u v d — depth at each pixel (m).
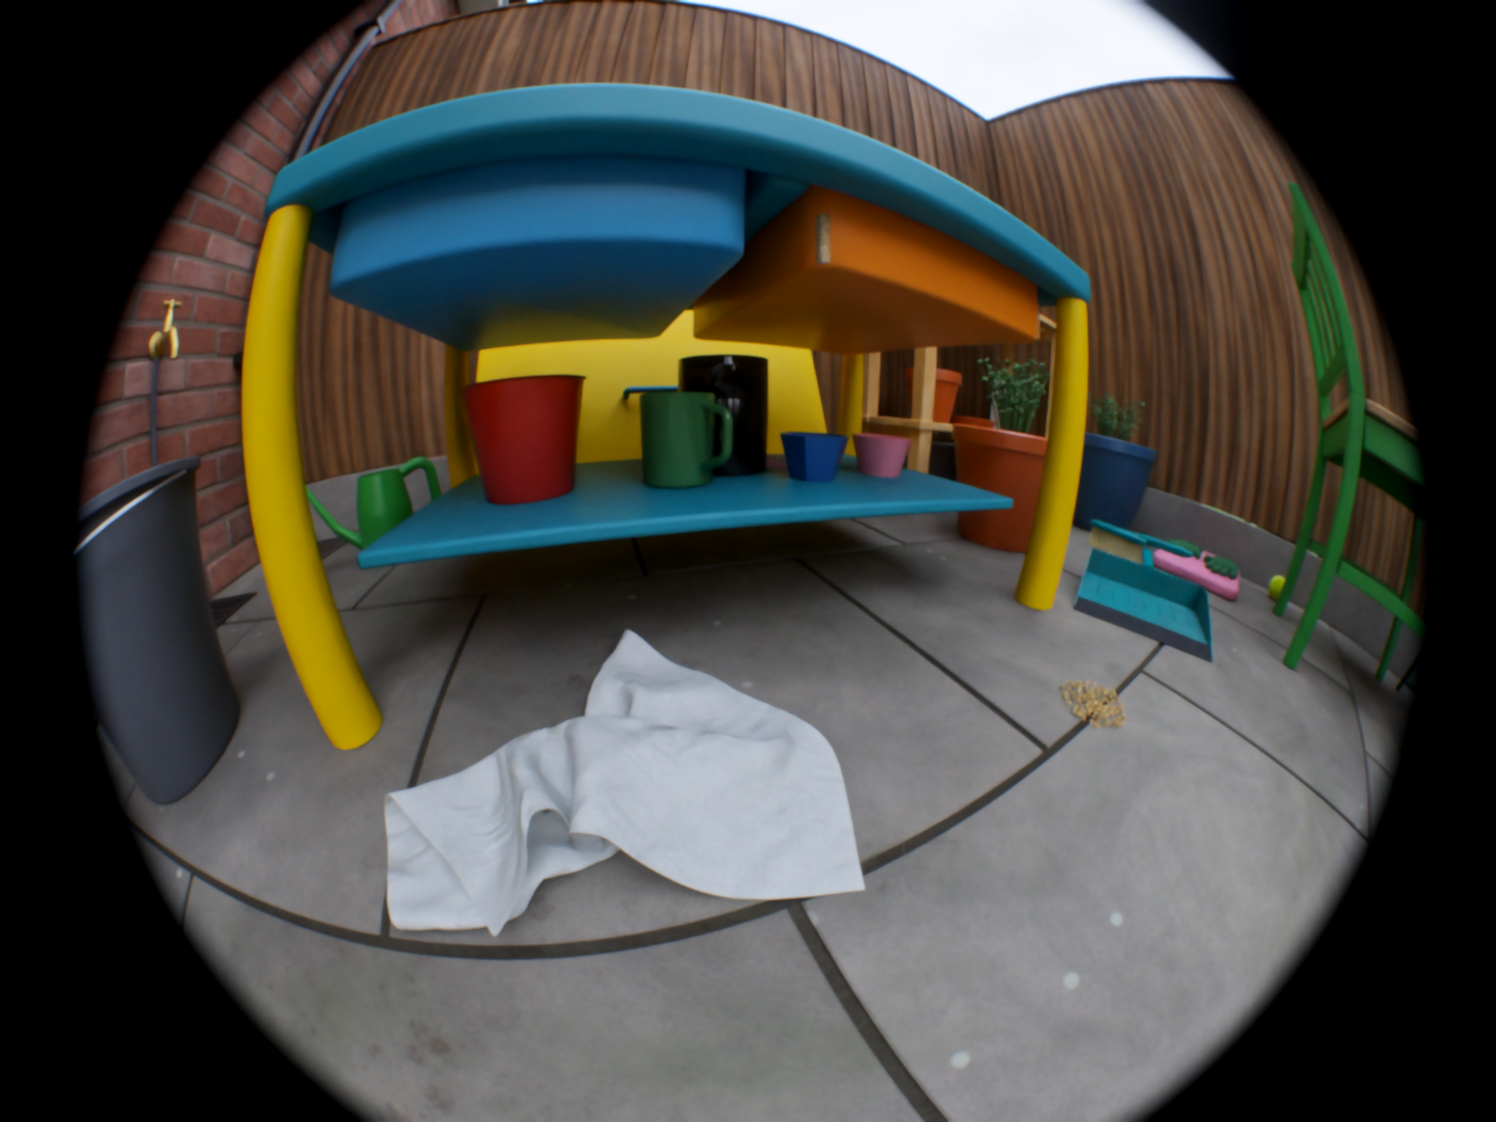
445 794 0.181
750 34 0.575
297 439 0.158
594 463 0.645
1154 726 0.243
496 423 0.330
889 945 0.137
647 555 0.635
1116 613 0.442
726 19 0.517
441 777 0.210
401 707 0.264
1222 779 0.156
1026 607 0.483
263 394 0.117
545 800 0.165
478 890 0.137
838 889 0.170
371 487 0.518
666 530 0.328
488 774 0.215
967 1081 0.055
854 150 0.200
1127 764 0.214
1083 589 0.526
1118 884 0.128
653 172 0.207
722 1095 0.066
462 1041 0.059
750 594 0.515
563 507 0.355
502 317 0.372
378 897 0.112
